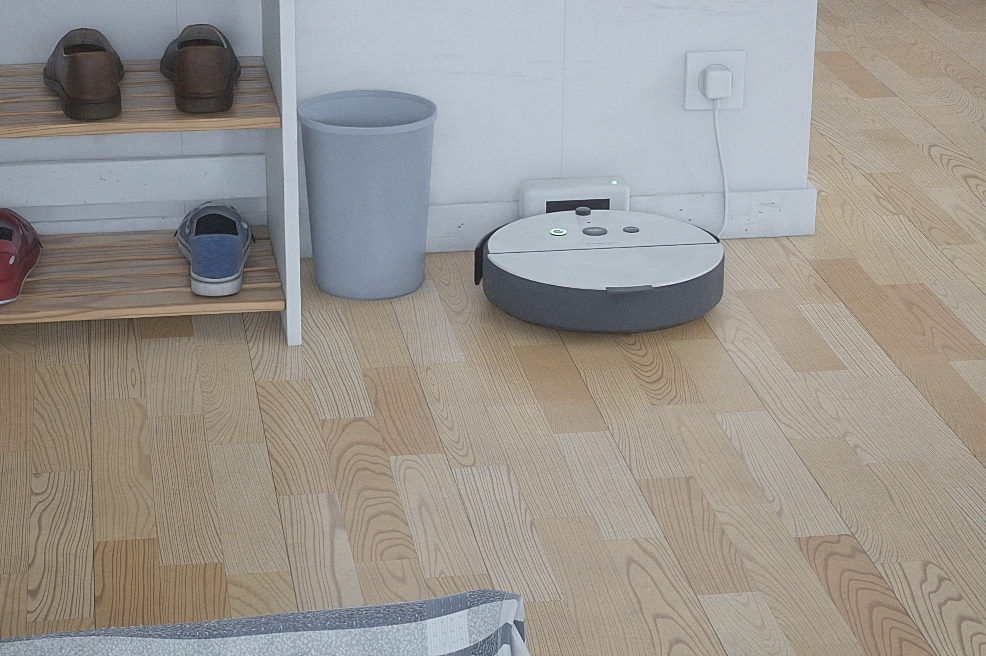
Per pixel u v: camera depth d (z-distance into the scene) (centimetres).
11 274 303.9
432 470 272.1
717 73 336.6
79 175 326.9
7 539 254.9
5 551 252.2
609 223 328.8
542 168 340.8
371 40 330.2
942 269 336.7
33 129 293.0
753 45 339.4
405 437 280.7
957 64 441.3
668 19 336.0
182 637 180.8
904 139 396.0
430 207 338.9
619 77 337.9
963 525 259.9
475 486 268.2
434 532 257.2
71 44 310.5
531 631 236.7
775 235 348.9
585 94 337.9
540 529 258.1
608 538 256.2
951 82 429.5
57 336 310.0
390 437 280.7
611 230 326.0
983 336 312.6
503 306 313.5
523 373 299.5
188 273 316.0
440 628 184.9
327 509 262.4
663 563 250.8
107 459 274.2
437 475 270.9
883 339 311.3
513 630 183.0
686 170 344.4
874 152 389.0
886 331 314.0
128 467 272.2
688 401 291.5
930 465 274.5
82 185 327.4
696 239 322.8
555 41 334.5
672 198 344.3
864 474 272.0
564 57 335.5
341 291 323.2
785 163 346.5
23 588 244.4
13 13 321.0
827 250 343.8
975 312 320.8
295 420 285.1
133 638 179.9
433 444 278.9
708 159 344.4
